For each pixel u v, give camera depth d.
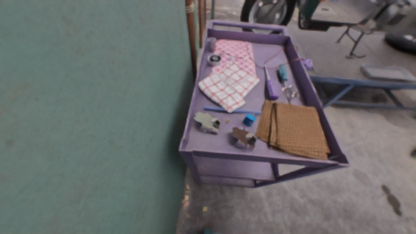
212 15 2.052
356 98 1.509
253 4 1.013
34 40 0.111
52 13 0.121
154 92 0.335
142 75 0.275
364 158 1.129
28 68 0.109
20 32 0.103
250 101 0.444
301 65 0.498
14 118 0.104
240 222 0.857
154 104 0.341
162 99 0.390
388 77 1.016
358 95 1.536
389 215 0.916
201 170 0.618
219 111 0.416
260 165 0.643
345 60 1.162
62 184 0.142
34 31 0.110
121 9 0.202
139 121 0.279
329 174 1.045
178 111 0.575
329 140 0.351
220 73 0.492
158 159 0.400
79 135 0.155
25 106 0.109
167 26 0.378
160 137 0.401
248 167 0.635
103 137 0.190
